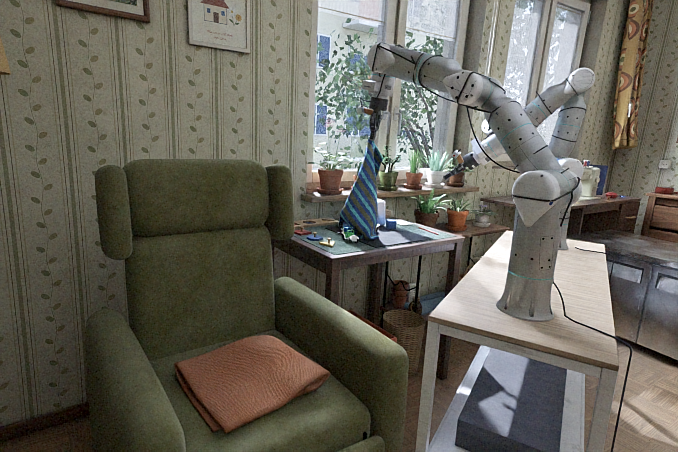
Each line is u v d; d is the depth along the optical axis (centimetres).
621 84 354.0
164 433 83.1
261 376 122.2
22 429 166.2
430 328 127.1
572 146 207.4
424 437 134.2
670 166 360.3
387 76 174.2
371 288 256.8
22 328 160.1
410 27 247.9
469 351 245.1
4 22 140.3
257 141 196.3
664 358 251.8
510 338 116.5
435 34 259.7
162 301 133.9
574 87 196.4
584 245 219.7
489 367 181.3
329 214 227.8
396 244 181.0
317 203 222.0
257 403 111.7
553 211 121.3
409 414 188.6
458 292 146.2
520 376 176.1
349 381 127.0
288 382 117.9
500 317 128.3
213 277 142.6
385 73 161.7
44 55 147.4
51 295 162.9
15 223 152.3
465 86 135.4
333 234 192.6
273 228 154.0
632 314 254.5
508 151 135.4
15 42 142.7
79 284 167.3
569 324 126.4
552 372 180.6
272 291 156.5
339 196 216.6
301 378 118.8
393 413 117.6
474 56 271.4
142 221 128.6
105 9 152.6
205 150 183.8
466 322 123.6
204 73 177.2
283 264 217.9
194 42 171.2
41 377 167.0
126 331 119.8
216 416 106.4
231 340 146.9
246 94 188.9
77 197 160.9
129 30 159.5
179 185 133.4
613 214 324.5
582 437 161.1
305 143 210.7
